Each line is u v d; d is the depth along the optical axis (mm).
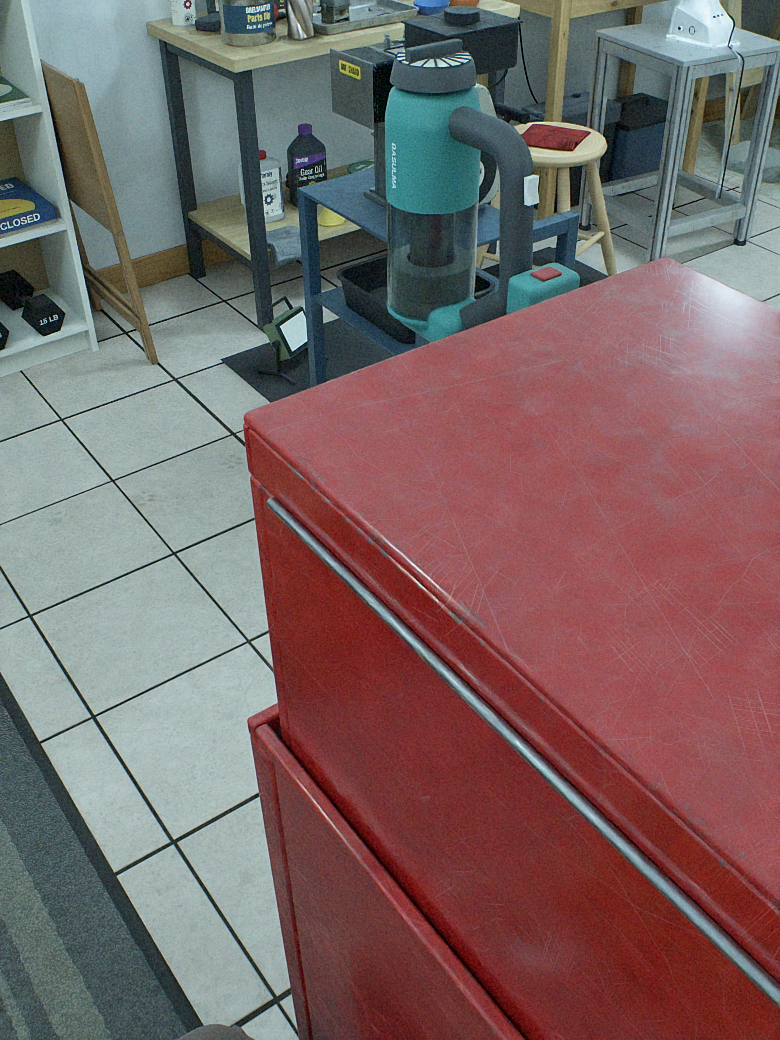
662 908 375
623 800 369
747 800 343
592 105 3178
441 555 443
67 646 1966
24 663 1932
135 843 1627
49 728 1810
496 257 2932
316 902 743
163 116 2912
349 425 521
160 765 1746
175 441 2496
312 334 2364
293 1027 1397
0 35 2475
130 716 1831
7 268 2856
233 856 1608
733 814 339
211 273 3209
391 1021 701
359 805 616
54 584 2103
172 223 3105
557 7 3045
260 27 2484
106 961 1465
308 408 534
